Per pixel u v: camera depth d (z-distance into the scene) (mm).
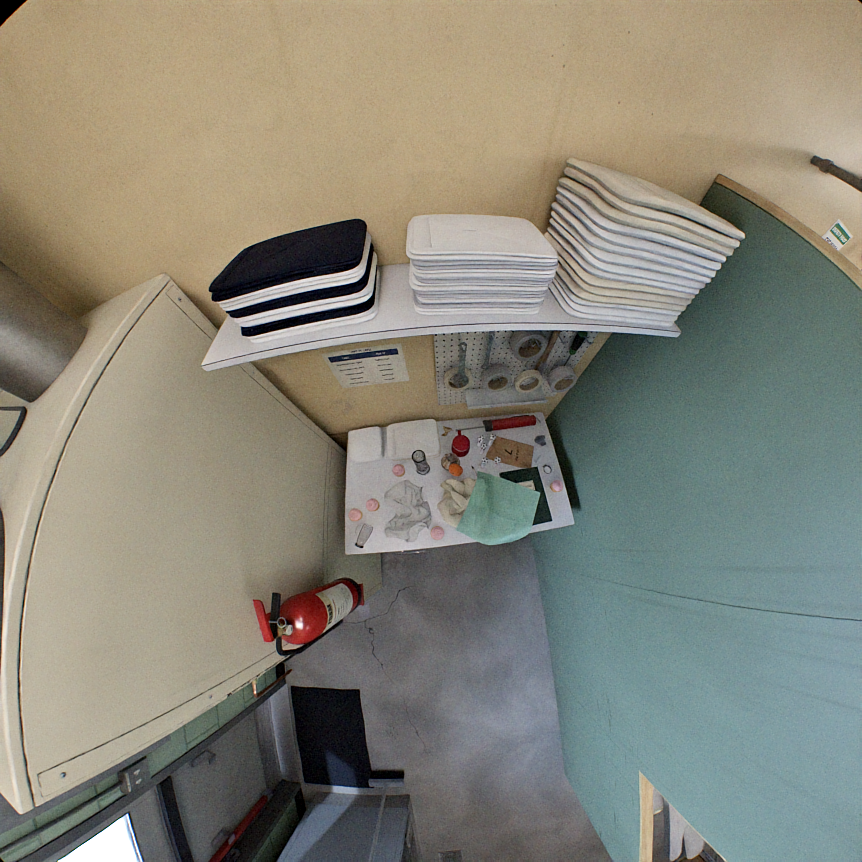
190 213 266
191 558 353
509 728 1232
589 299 354
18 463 129
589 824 792
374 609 1593
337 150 258
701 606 446
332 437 1271
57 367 192
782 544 275
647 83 153
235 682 351
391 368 822
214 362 357
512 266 317
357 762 1082
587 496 1025
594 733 819
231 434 516
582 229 297
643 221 228
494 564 1751
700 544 474
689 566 502
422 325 386
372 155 276
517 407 1217
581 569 1089
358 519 996
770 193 240
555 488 1060
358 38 122
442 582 1692
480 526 1001
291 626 469
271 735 1079
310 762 1042
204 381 435
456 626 1560
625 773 539
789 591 245
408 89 194
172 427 352
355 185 316
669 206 203
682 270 295
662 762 406
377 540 991
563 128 245
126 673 167
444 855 722
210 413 452
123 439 253
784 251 204
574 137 256
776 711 187
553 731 1205
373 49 138
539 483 1093
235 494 509
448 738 1203
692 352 462
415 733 1214
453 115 233
